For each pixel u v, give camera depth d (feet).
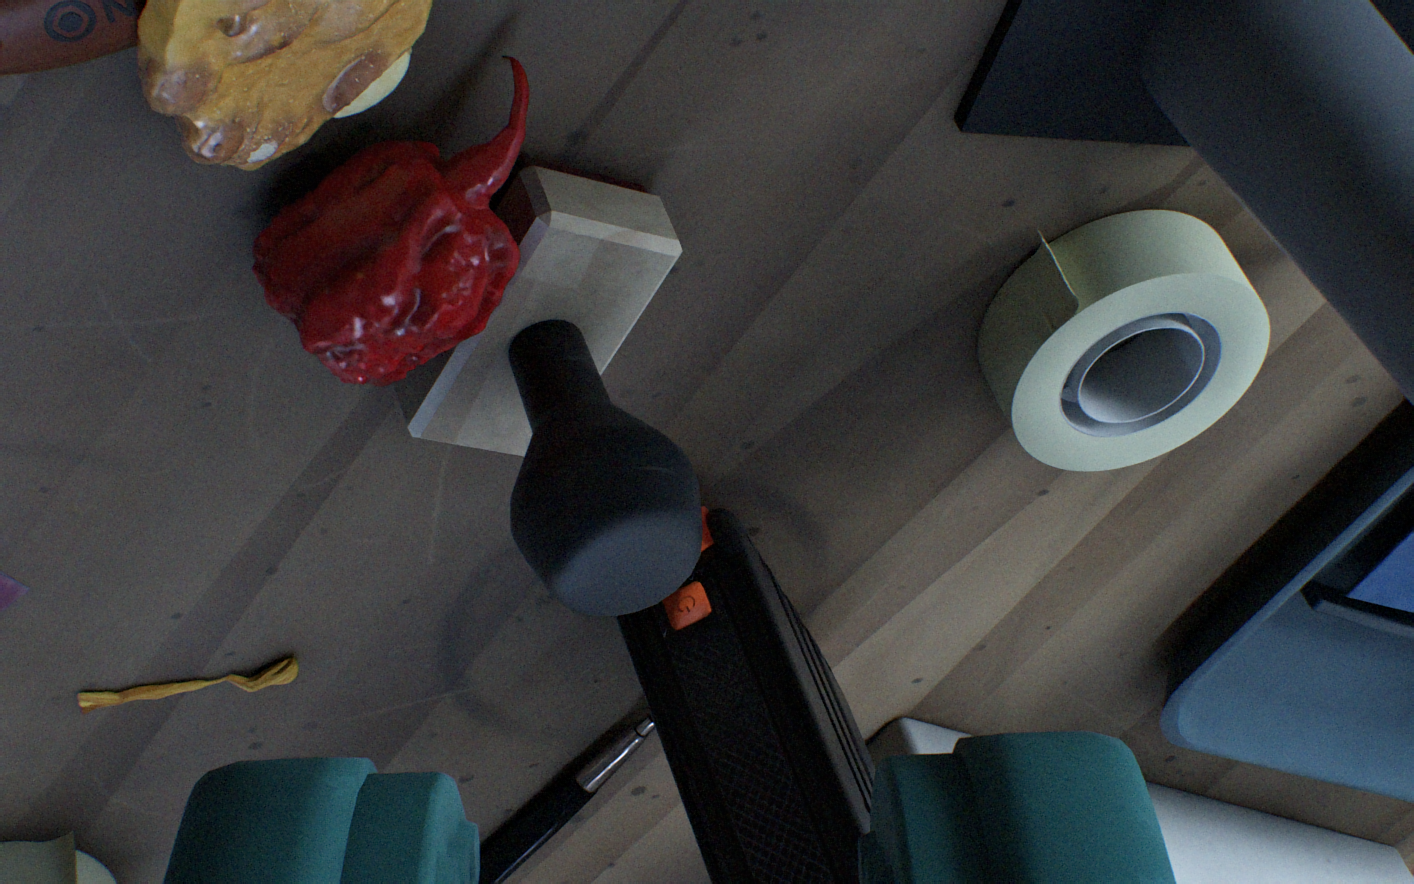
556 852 2.033
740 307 1.648
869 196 1.610
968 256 1.676
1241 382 1.751
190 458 1.602
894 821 0.333
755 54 1.499
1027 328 1.677
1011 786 0.333
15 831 1.816
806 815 1.569
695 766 1.618
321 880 0.320
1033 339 1.671
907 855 0.325
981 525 1.889
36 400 1.531
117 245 1.464
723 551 1.705
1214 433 1.890
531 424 1.483
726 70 1.502
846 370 1.722
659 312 1.630
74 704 1.737
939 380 1.757
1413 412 1.943
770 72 1.513
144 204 1.449
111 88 1.386
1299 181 1.460
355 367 1.434
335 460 1.641
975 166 1.619
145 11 1.243
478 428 1.561
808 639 1.830
